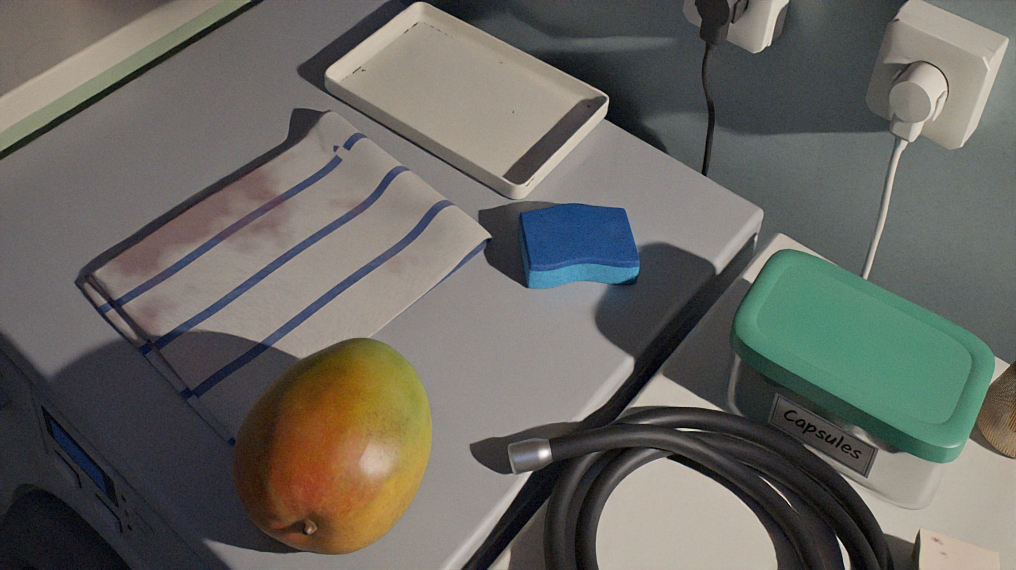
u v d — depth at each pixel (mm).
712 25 1015
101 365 957
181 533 866
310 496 765
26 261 1042
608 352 969
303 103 1207
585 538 826
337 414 777
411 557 832
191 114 1193
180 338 967
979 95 899
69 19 1225
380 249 1046
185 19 1278
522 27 1282
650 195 1108
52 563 1066
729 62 1104
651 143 1220
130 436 906
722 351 970
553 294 1016
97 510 981
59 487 1078
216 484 875
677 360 963
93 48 1193
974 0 913
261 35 1294
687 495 870
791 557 833
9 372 1010
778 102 1084
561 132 1171
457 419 919
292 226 1067
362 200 1091
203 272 1025
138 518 924
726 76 1114
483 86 1225
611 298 1012
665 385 944
